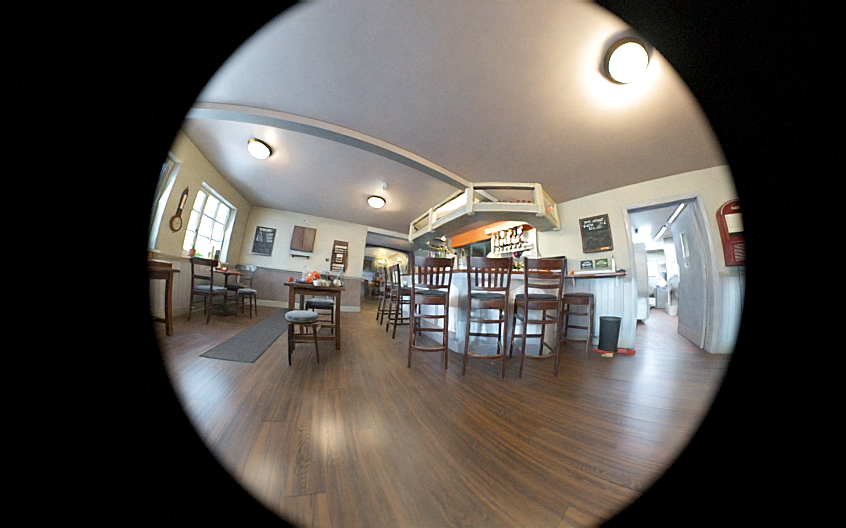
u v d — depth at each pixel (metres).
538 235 2.734
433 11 0.327
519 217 2.247
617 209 1.633
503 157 1.656
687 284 1.013
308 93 0.714
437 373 1.357
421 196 2.715
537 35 0.386
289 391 0.664
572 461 0.342
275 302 2.623
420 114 1.154
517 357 1.697
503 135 1.335
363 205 3.011
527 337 1.664
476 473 0.393
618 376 0.869
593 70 0.459
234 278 1.967
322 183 2.110
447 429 0.679
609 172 1.391
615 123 0.773
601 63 0.383
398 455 0.472
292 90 0.625
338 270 3.636
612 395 0.681
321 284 1.627
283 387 0.672
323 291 1.512
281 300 2.731
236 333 1.003
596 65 0.415
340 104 0.922
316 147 1.363
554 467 0.345
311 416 0.552
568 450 0.410
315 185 2.130
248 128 0.738
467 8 0.304
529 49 0.494
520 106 0.972
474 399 0.972
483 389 1.099
